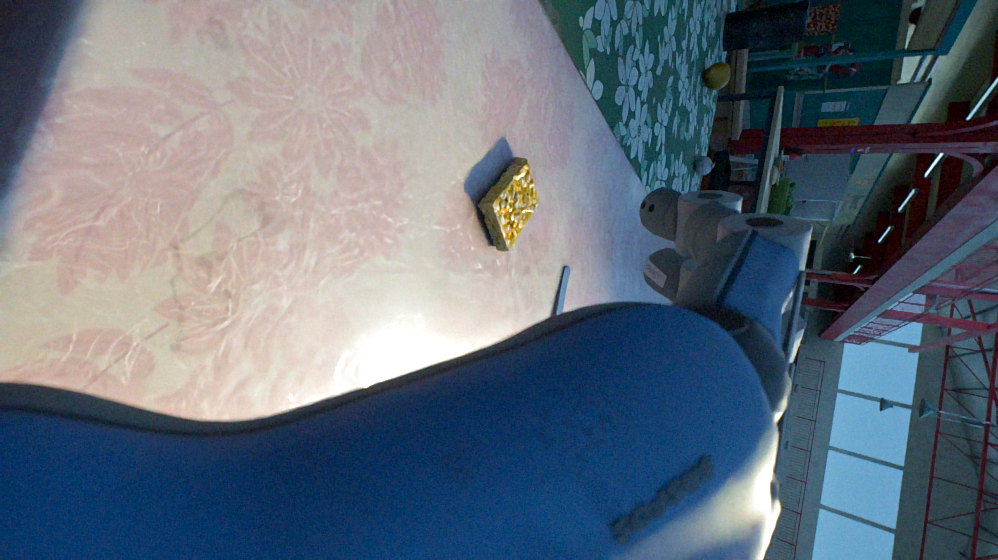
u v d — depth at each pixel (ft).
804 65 18.797
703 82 3.752
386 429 0.188
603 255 2.313
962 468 68.188
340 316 0.965
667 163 3.125
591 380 0.214
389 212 1.040
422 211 1.132
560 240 1.847
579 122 1.835
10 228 0.538
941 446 69.867
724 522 0.243
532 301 1.715
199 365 0.739
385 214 1.030
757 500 0.264
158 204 0.659
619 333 0.239
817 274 44.290
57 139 0.560
